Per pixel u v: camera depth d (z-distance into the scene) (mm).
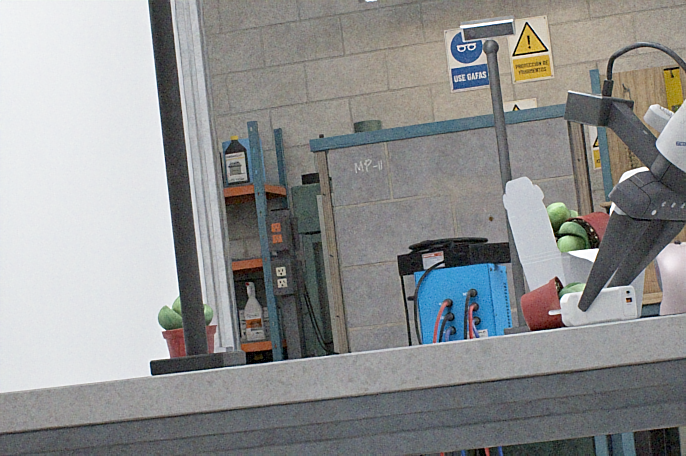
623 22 9435
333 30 9778
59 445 1576
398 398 1508
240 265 9390
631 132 2150
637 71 6665
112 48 3194
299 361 1518
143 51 3335
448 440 1498
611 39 9446
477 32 3372
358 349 6668
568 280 2501
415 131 6637
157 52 1587
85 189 3007
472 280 4535
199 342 1573
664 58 9382
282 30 9841
